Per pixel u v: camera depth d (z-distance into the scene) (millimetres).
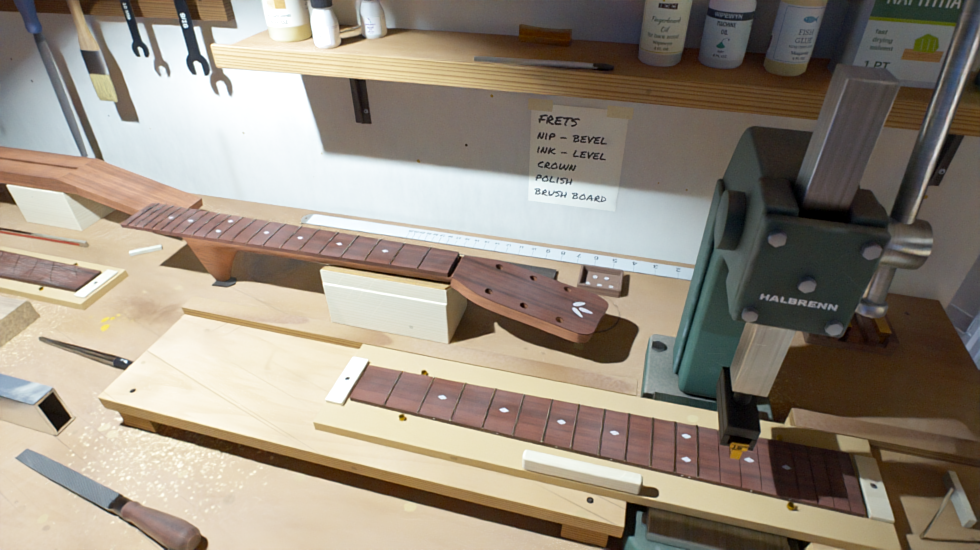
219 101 875
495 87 584
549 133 765
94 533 485
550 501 464
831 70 579
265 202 975
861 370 644
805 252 318
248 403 547
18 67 940
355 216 924
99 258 828
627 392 544
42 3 829
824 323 343
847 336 662
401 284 644
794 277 330
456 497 484
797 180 335
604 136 747
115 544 478
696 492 457
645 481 465
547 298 646
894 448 496
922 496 464
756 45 637
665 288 769
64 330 699
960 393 614
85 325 707
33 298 747
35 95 967
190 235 700
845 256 314
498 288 639
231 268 763
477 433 505
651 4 564
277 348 610
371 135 840
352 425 512
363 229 889
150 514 479
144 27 830
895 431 504
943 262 728
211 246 707
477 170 829
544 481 476
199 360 594
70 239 854
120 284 776
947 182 669
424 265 645
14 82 962
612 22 663
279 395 556
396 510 506
